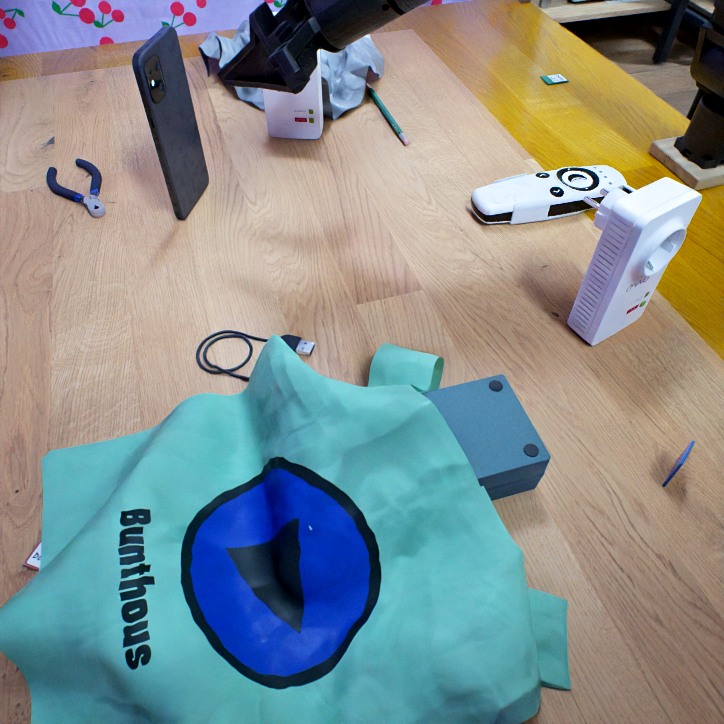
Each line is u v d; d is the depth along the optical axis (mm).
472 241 598
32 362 492
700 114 642
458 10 993
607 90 813
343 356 498
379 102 769
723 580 379
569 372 489
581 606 368
